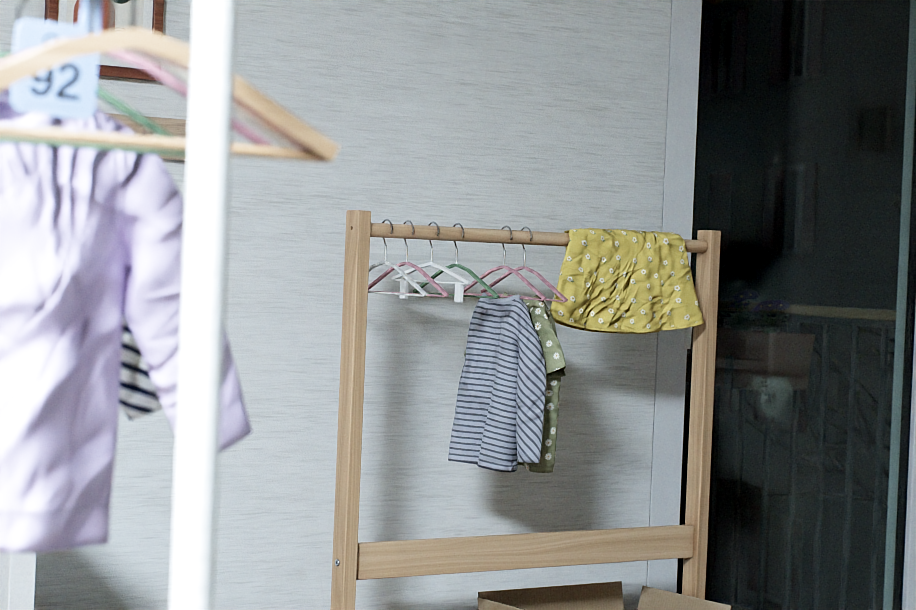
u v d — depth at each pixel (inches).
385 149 171.22
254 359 164.64
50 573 155.01
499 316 163.77
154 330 62.67
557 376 163.12
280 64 165.02
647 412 189.15
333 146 54.78
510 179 178.94
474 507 178.00
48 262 59.42
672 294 173.99
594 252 168.83
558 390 164.20
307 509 168.09
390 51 171.14
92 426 61.37
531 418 160.69
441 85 174.29
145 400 68.30
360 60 169.44
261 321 164.89
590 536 170.59
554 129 181.57
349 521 156.02
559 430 183.18
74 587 156.21
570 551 169.40
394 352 172.51
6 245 59.10
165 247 62.31
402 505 173.58
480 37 176.48
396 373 172.71
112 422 62.19
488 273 166.29
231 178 162.80
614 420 186.87
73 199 60.27
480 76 176.64
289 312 166.38
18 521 58.87
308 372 167.65
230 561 164.06
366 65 169.81
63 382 59.77
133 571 159.07
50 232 59.59
